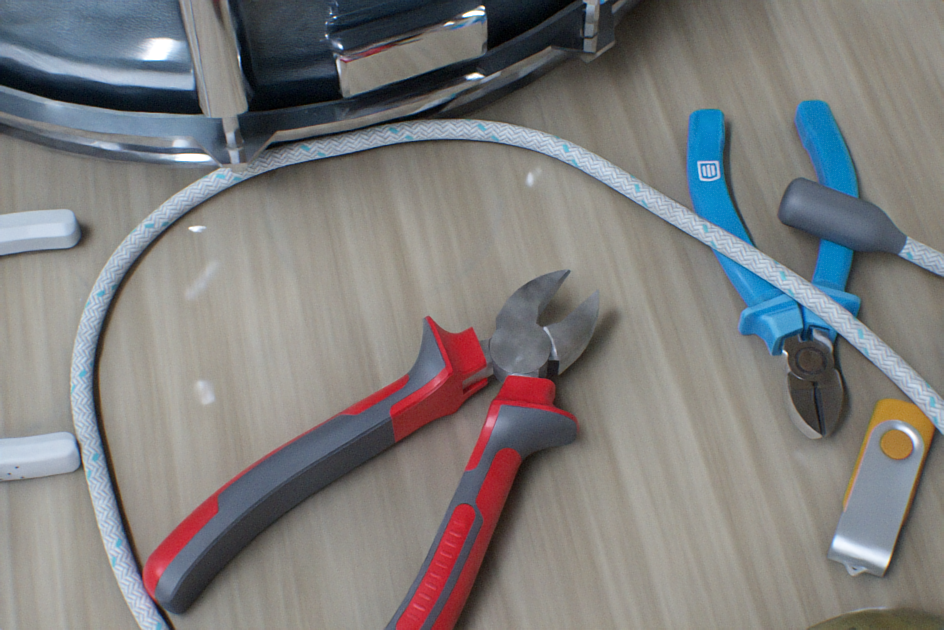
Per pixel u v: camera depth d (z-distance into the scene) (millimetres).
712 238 516
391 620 448
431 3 518
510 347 493
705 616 469
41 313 521
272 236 536
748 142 555
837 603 471
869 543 469
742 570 476
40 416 502
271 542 481
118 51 514
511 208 541
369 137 545
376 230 537
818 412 502
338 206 542
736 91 566
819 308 499
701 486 490
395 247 533
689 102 563
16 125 555
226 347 515
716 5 586
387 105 530
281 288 526
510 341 494
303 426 501
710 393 506
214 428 500
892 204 542
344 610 470
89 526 484
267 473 470
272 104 538
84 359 505
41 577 475
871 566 468
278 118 527
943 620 408
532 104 563
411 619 448
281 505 478
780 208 517
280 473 470
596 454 496
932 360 511
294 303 523
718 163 537
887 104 563
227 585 474
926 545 480
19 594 472
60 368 511
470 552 460
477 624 468
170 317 520
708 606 471
